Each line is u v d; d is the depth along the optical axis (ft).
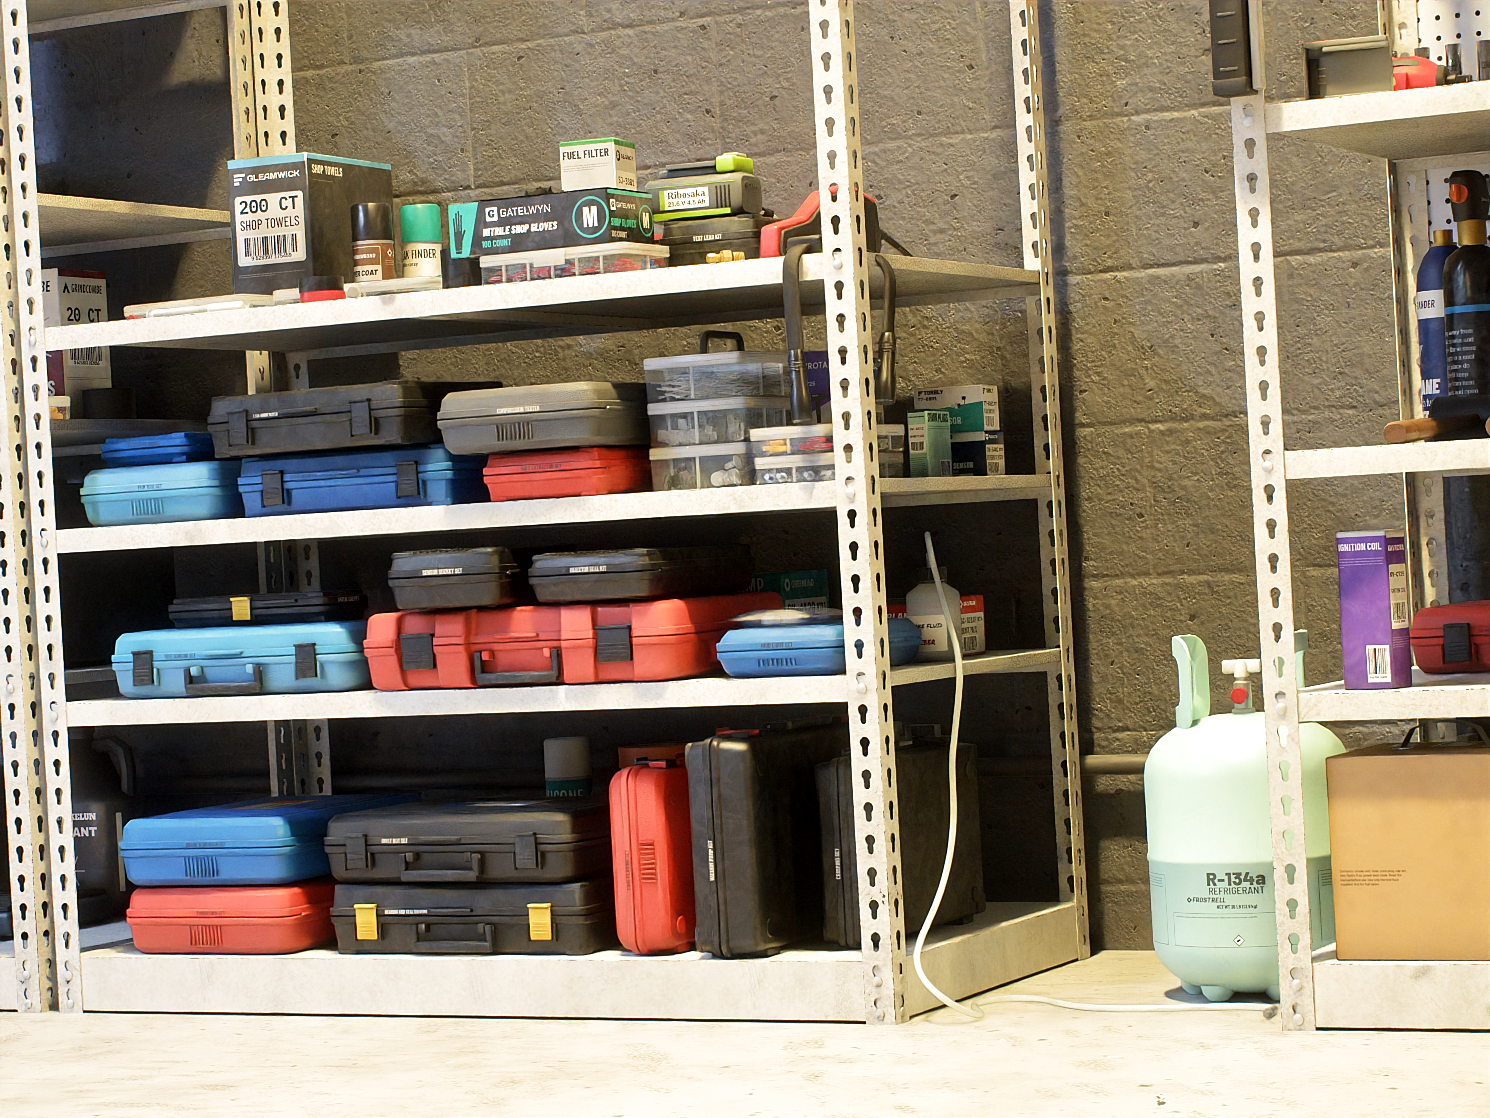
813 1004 13.777
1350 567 12.877
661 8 16.474
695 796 13.997
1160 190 15.381
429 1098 12.425
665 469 14.601
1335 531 15.066
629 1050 13.332
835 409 13.650
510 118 16.863
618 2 16.577
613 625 14.085
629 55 16.559
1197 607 15.359
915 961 13.813
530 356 16.851
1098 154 15.507
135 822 15.319
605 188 14.198
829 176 13.633
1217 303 15.277
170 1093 12.891
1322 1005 12.836
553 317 15.439
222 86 17.615
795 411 13.634
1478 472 14.550
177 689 15.229
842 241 13.616
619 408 14.207
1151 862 13.895
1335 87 13.070
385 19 17.167
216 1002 15.073
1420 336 14.399
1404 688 12.823
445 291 14.448
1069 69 15.557
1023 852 15.766
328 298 14.975
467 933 14.628
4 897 16.750
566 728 16.820
